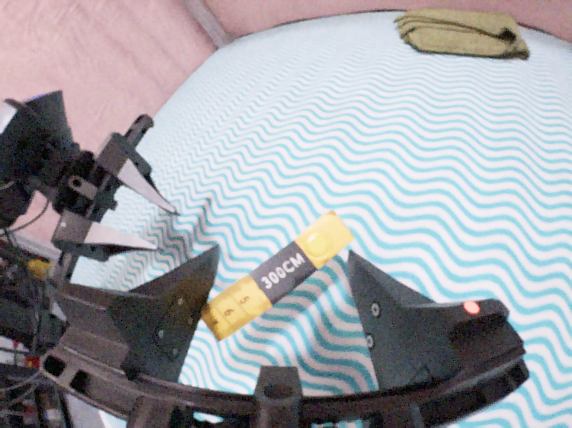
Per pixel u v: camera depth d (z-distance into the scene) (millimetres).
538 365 72
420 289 146
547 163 118
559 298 81
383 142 214
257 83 394
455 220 152
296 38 430
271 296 107
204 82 552
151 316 64
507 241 123
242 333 196
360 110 247
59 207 120
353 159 223
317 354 159
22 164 89
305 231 117
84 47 381
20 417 843
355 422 120
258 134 313
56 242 105
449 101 195
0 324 141
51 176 120
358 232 189
